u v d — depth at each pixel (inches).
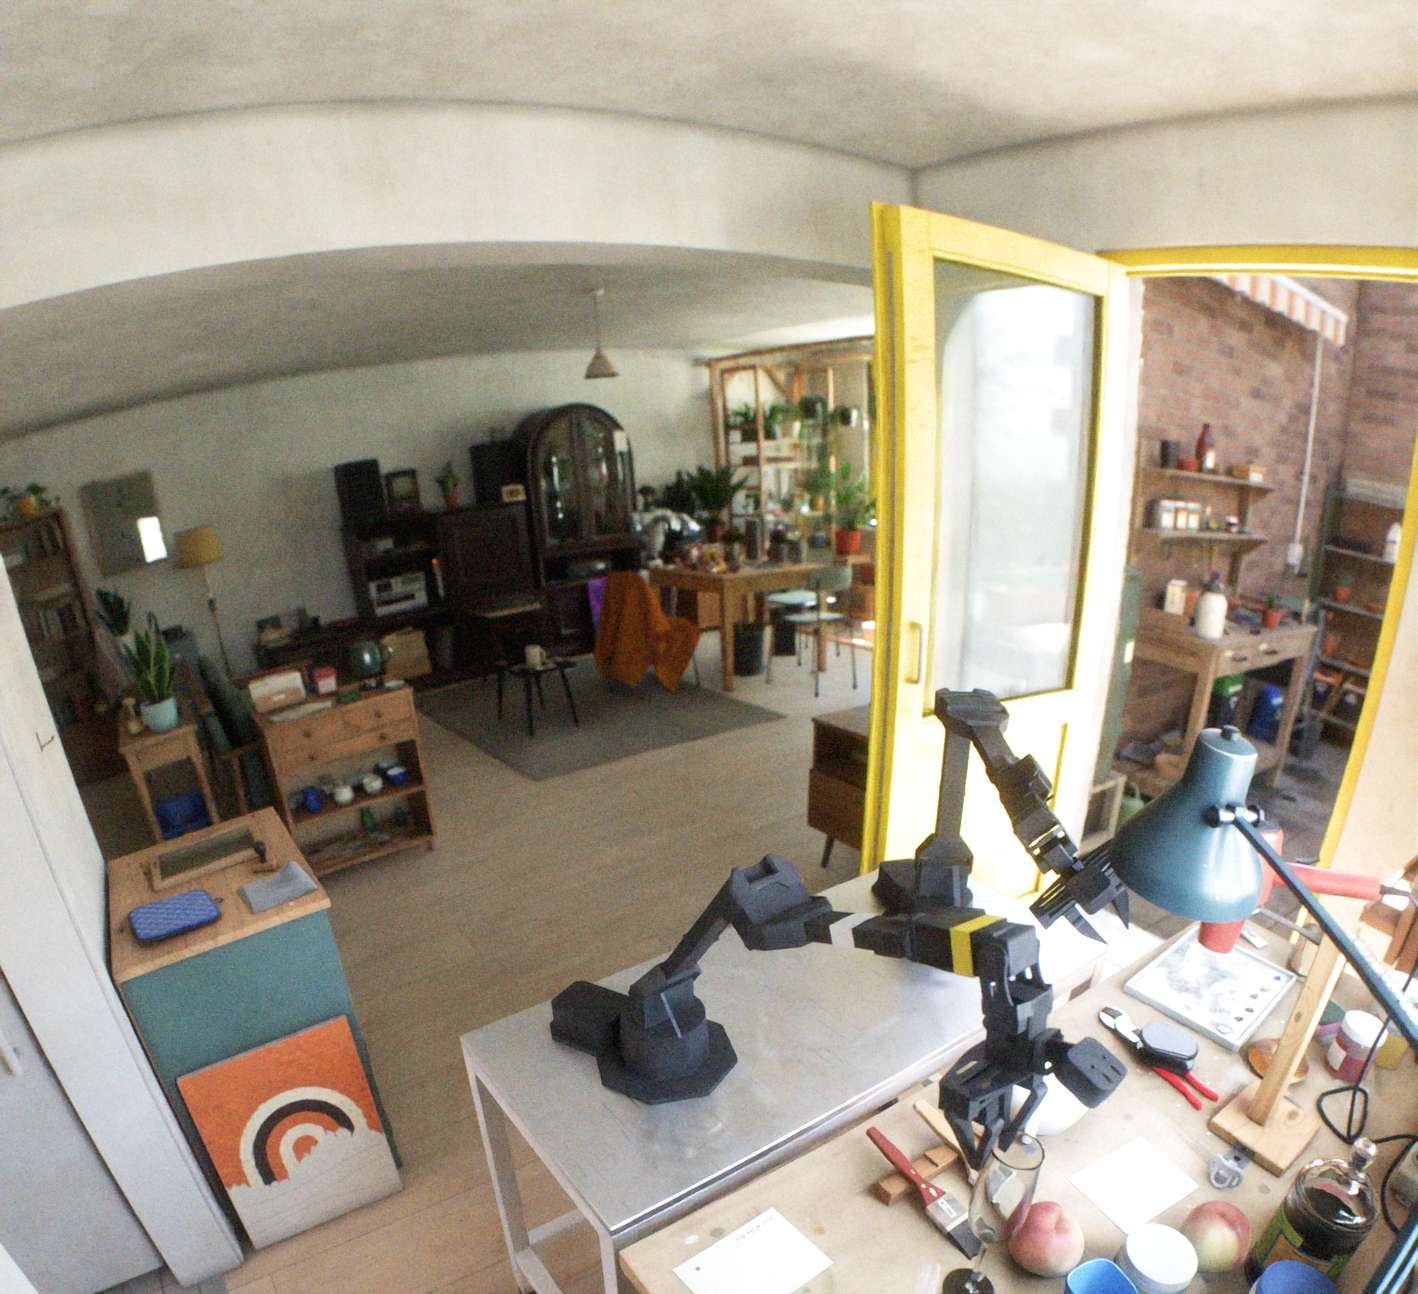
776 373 253.86
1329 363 118.84
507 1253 75.40
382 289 122.60
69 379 131.17
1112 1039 44.69
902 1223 36.69
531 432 222.34
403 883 138.17
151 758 131.66
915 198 75.53
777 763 165.72
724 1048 49.82
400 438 219.73
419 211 59.20
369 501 214.44
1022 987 26.33
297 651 221.74
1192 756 22.98
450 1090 94.64
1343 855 67.28
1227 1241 29.85
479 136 56.97
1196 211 50.75
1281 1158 34.73
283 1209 77.70
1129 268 60.76
